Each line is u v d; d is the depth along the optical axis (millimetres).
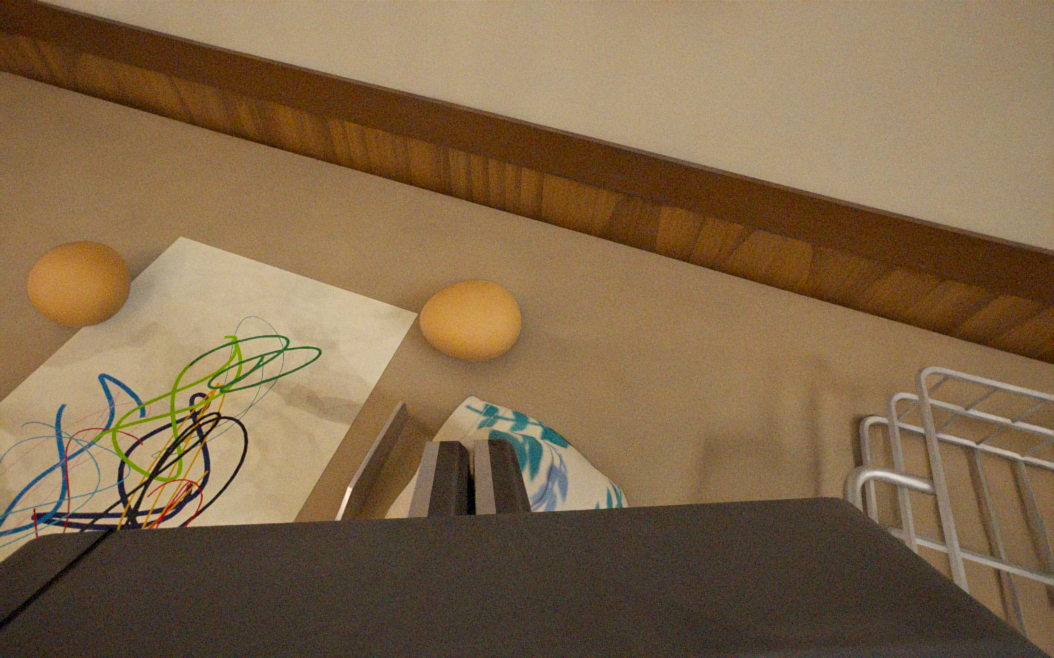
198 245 357
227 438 276
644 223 362
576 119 328
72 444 270
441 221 381
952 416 303
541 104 329
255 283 339
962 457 288
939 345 333
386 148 392
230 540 58
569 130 335
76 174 395
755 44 266
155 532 60
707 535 58
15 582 52
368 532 59
